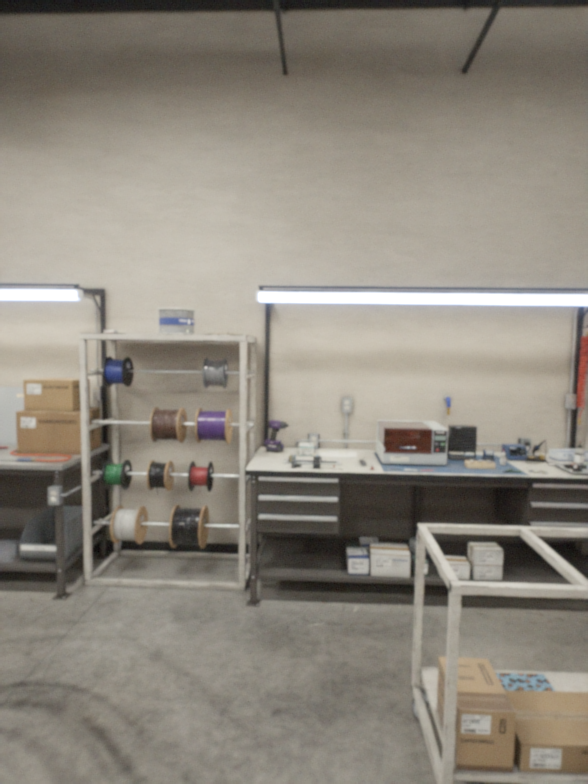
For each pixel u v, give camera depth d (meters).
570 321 3.850
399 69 3.746
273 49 3.773
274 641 2.921
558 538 3.218
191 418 4.044
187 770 2.017
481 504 3.913
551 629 3.090
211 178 3.874
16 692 2.458
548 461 3.604
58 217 3.951
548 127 3.736
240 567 3.510
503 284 3.848
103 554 4.050
